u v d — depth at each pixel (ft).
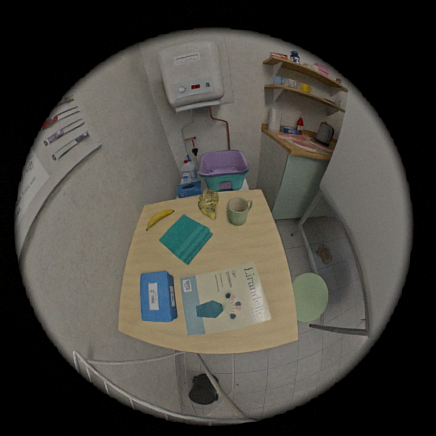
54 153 0.318
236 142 3.453
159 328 0.994
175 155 3.801
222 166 3.807
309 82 1.068
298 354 1.657
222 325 0.976
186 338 0.925
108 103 0.763
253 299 1.088
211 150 3.724
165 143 3.113
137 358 0.980
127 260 1.544
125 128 1.379
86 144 0.711
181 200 2.082
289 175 2.460
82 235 0.865
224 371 1.799
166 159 3.263
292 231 3.818
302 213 3.690
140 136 1.875
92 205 1.027
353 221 1.217
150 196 2.475
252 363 1.855
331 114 1.590
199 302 1.143
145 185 2.271
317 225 3.944
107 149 1.131
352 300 1.939
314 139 2.350
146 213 2.045
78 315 0.515
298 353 1.680
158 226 1.824
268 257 1.330
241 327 0.937
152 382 0.838
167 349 1.878
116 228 1.466
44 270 0.297
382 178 0.449
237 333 0.914
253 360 1.913
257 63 1.064
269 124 2.537
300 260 3.372
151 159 2.438
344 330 0.863
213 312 1.067
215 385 0.410
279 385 1.084
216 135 3.254
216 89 1.466
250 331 0.905
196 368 1.911
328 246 3.367
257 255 1.367
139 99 1.431
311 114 2.043
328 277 2.776
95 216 1.081
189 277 1.316
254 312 1.007
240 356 2.063
